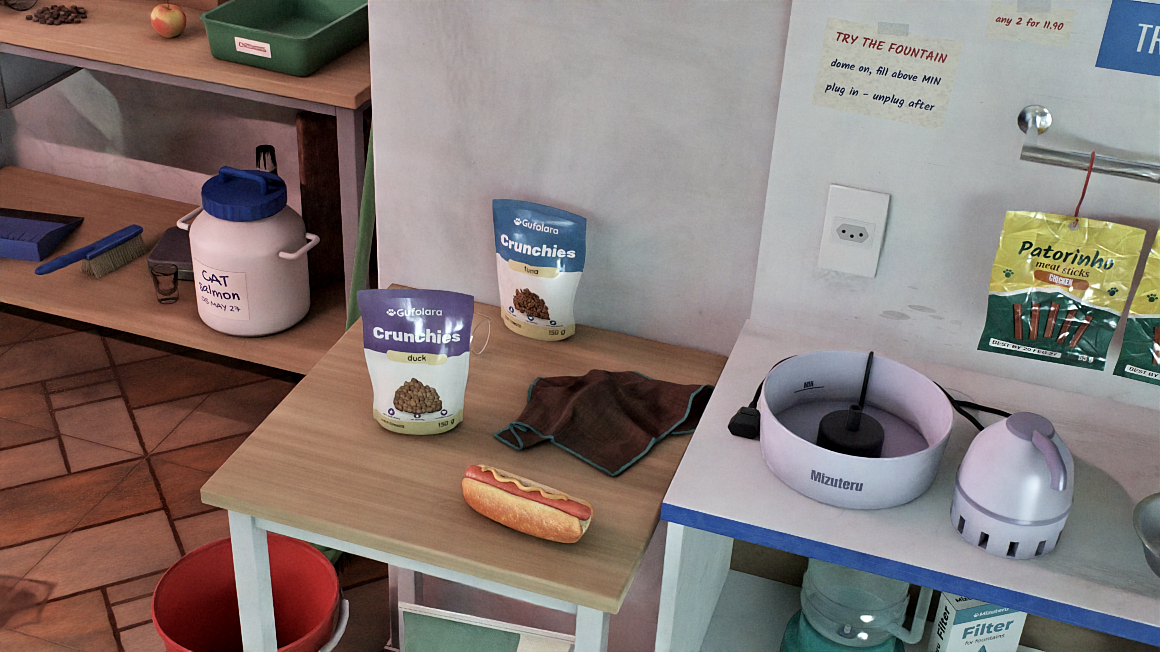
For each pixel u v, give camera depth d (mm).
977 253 1630
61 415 2971
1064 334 1536
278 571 2302
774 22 1593
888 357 1727
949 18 1506
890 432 1575
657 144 1718
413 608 1997
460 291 1930
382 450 1615
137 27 2555
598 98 1713
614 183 1765
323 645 2160
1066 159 1438
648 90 1686
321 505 1526
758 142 1673
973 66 1523
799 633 1815
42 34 2502
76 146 3394
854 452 1502
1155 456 1578
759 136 1669
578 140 1751
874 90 1571
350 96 2341
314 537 1560
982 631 1784
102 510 2716
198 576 2254
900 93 1563
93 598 2512
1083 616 1364
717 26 1618
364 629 2477
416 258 1926
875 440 1509
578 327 1864
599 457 1618
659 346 1834
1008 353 1581
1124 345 1532
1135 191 1535
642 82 1683
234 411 3012
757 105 1650
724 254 1765
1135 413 1649
